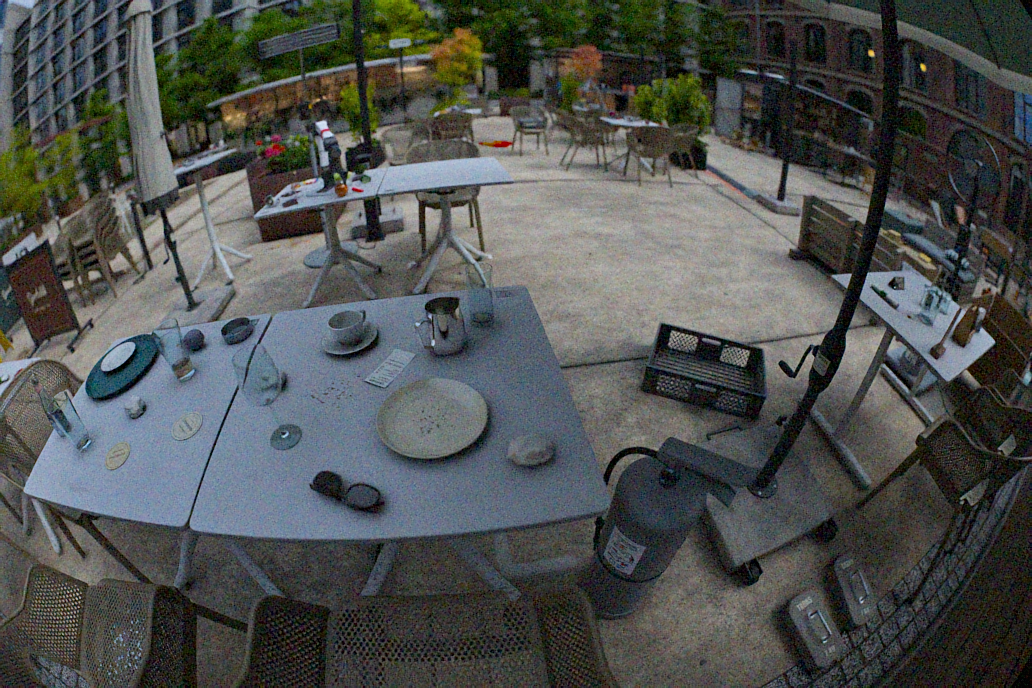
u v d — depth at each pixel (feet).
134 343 3.344
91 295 10.102
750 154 27.996
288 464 2.305
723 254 10.496
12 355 7.764
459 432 2.511
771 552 3.577
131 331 8.457
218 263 11.616
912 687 0.885
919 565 2.634
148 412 2.618
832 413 5.364
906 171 23.592
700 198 15.100
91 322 8.768
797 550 3.626
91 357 7.495
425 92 40.392
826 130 27.206
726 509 4.081
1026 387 2.034
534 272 9.633
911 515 3.337
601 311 8.178
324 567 3.995
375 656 2.086
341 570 3.984
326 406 2.736
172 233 7.539
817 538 3.669
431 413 2.650
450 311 3.249
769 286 8.977
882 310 3.747
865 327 7.349
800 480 4.185
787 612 2.888
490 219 12.731
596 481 2.182
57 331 7.737
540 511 2.049
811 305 8.211
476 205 10.107
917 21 2.105
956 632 0.965
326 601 3.637
